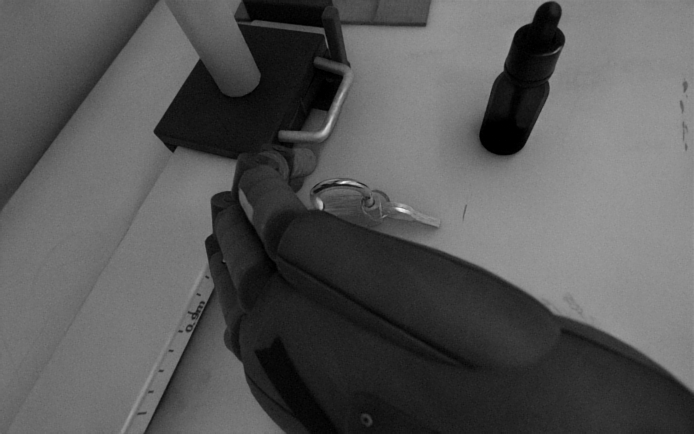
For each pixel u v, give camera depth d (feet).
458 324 0.236
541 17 0.525
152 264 0.681
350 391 0.266
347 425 0.271
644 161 0.724
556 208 0.711
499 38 0.911
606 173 0.726
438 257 0.266
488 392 0.223
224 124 0.740
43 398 0.607
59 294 0.797
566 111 0.797
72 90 1.057
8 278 0.834
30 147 0.992
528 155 0.767
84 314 0.659
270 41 0.822
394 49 0.948
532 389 0.216
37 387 0.616
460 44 0.922
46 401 0.604
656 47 0.831
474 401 0.226
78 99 1.079
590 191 0.715
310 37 0.808
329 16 0.692
